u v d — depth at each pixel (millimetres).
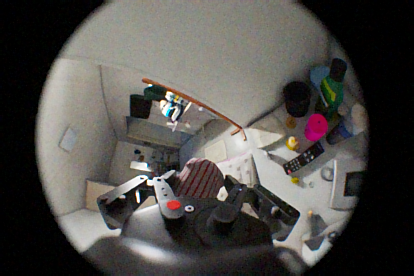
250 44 114
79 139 513
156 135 2896
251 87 229
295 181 178
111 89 898
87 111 601
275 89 224
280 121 285
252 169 349
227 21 74
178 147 3359
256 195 67
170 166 3005
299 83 150
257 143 353
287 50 95
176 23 74
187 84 215
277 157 273
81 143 565
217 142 1744
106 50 62
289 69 143
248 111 331
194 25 83
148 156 2879
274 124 297
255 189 69
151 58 131
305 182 152
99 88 710
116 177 1802
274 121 298
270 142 299
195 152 2383
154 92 514
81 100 409
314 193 109
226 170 440
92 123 803
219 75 197
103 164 1370
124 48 84
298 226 99
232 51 137
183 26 83
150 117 1756
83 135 602
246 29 83
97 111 874
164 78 186
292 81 177
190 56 147
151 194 70
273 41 90
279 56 120
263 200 52
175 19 66
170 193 51
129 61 116
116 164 1970
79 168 491
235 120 390
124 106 1310
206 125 2239
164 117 1838
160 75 176
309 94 125
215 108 316
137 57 116
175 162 3254
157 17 53
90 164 814
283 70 153
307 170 158
